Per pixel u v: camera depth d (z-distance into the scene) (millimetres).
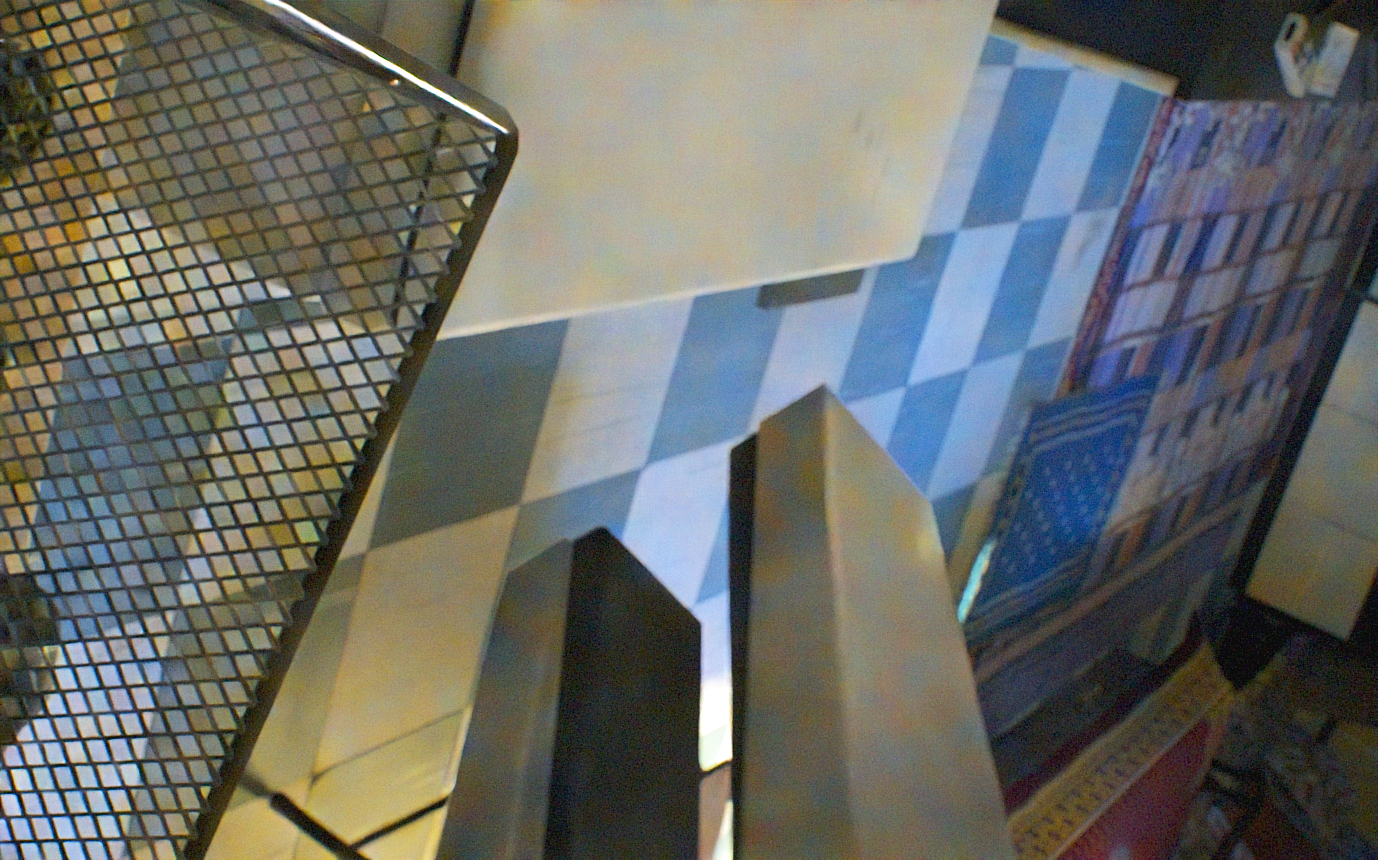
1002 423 4060
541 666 78
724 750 3434
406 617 2332
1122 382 4728
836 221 916
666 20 715
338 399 2038
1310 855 6636
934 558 80
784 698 65
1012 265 3709
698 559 3002
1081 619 5414
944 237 3345
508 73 644
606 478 2637
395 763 2451
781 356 2961
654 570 2880
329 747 2301
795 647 67
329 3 659
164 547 1893
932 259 3338
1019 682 5093
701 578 3041
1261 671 6992
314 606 313
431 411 2198
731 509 79
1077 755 4837
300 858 2346
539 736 75
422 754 2501
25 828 1884
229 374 1871
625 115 717
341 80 661
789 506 75
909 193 978
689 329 2663
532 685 77
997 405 3981
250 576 317
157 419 1809
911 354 3436
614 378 2536
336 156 668
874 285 3163
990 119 3306
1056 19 2470
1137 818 4954
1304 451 7005
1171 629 6664
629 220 751
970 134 3256
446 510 2311
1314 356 6888
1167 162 4308
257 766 2186
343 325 1994
